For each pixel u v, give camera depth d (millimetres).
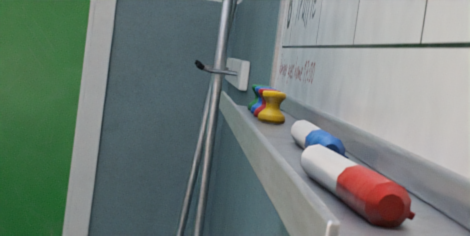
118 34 2720
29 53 2790
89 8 2789
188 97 2741
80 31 2793
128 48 2724
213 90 2031
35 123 2804
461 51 424
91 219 2751
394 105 540
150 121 2740
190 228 2766
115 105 2733
